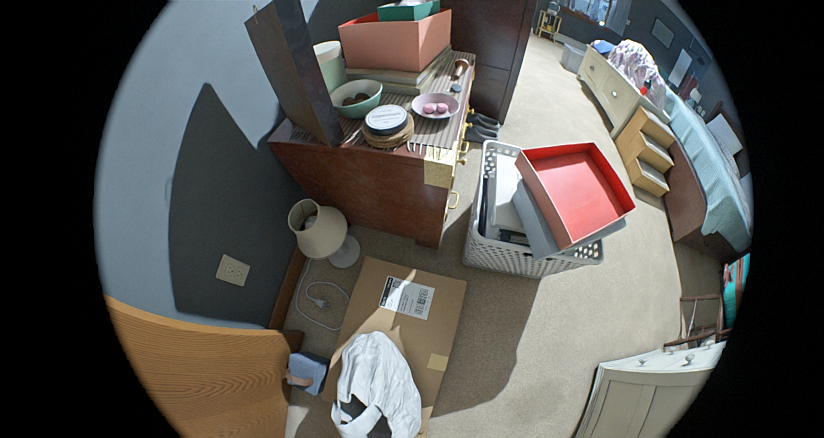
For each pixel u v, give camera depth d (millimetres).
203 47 147
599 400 360
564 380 488
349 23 364
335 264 726
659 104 645
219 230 345
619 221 368
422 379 466
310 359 489
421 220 567
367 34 353
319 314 647
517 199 460
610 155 1028
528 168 393
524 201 422
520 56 706
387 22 318
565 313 621
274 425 320
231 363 251
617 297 615
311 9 369
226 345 252
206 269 303
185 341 144
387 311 566
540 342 580
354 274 723
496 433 415
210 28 133
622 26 1435
